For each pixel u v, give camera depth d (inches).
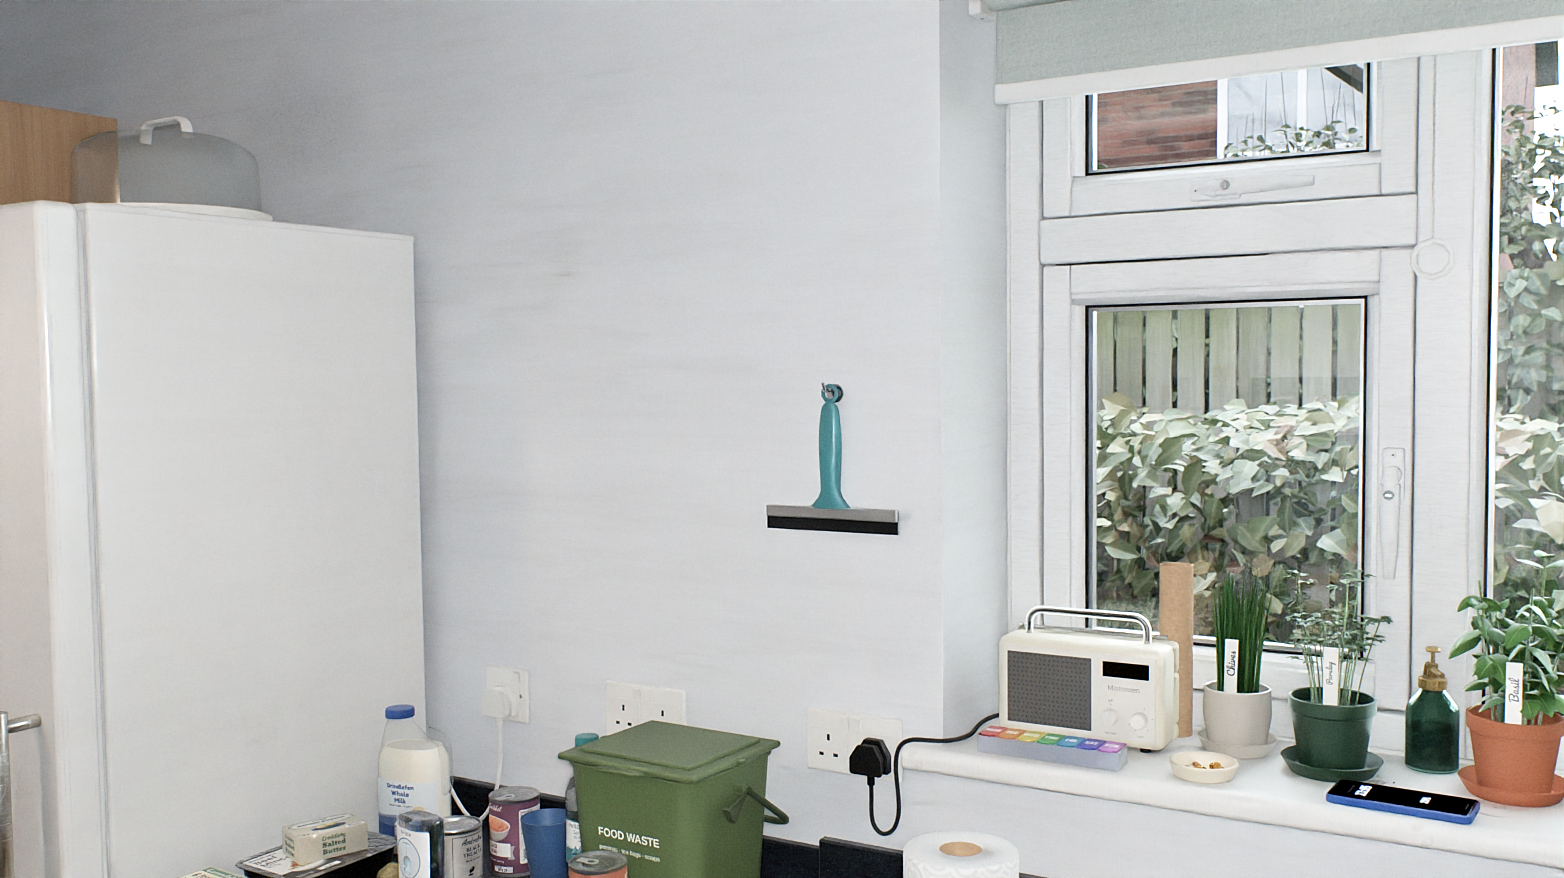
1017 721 72.35
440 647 89.41
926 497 71.05
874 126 71.44
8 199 96.55
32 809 69.12
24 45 109.27
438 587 89.21
